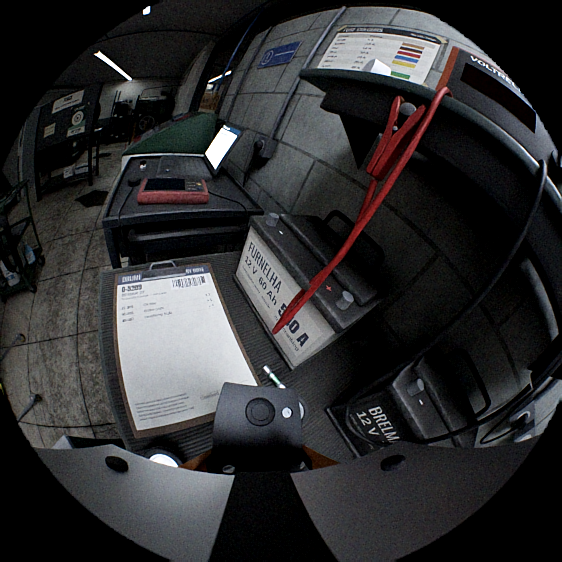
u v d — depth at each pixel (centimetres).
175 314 30.4
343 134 42.2
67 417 29.7
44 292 60.2
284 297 29.5
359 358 39.6
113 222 30.1
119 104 249.7
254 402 9.3
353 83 14.1
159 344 25.5
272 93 58.9
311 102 46.3
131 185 40.8
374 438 19.6
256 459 7.1
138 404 17.5
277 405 9.6
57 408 27.4
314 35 29.8
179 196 42.5
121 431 13.5
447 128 8.8
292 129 56.2
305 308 26.4
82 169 141.4
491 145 5.7
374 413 20.0
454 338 29.4
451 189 25.6
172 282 34.5
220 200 53.6
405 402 16.4
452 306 29.8
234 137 54.6
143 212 34.5
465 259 26.4
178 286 34.5
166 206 41.8
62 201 116.8
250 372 28.8
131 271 32.1
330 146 46.7
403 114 10.7
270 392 10.0
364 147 35.5
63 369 46.8
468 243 25.3
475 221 22.9
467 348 26.4
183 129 67.6
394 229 38.8
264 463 7.0
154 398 19.4
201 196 45.9
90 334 73.3
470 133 7.1
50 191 109.9
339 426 25.6
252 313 38.0
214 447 6.9
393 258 40.4
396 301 41.2
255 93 67.9
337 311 23.2
